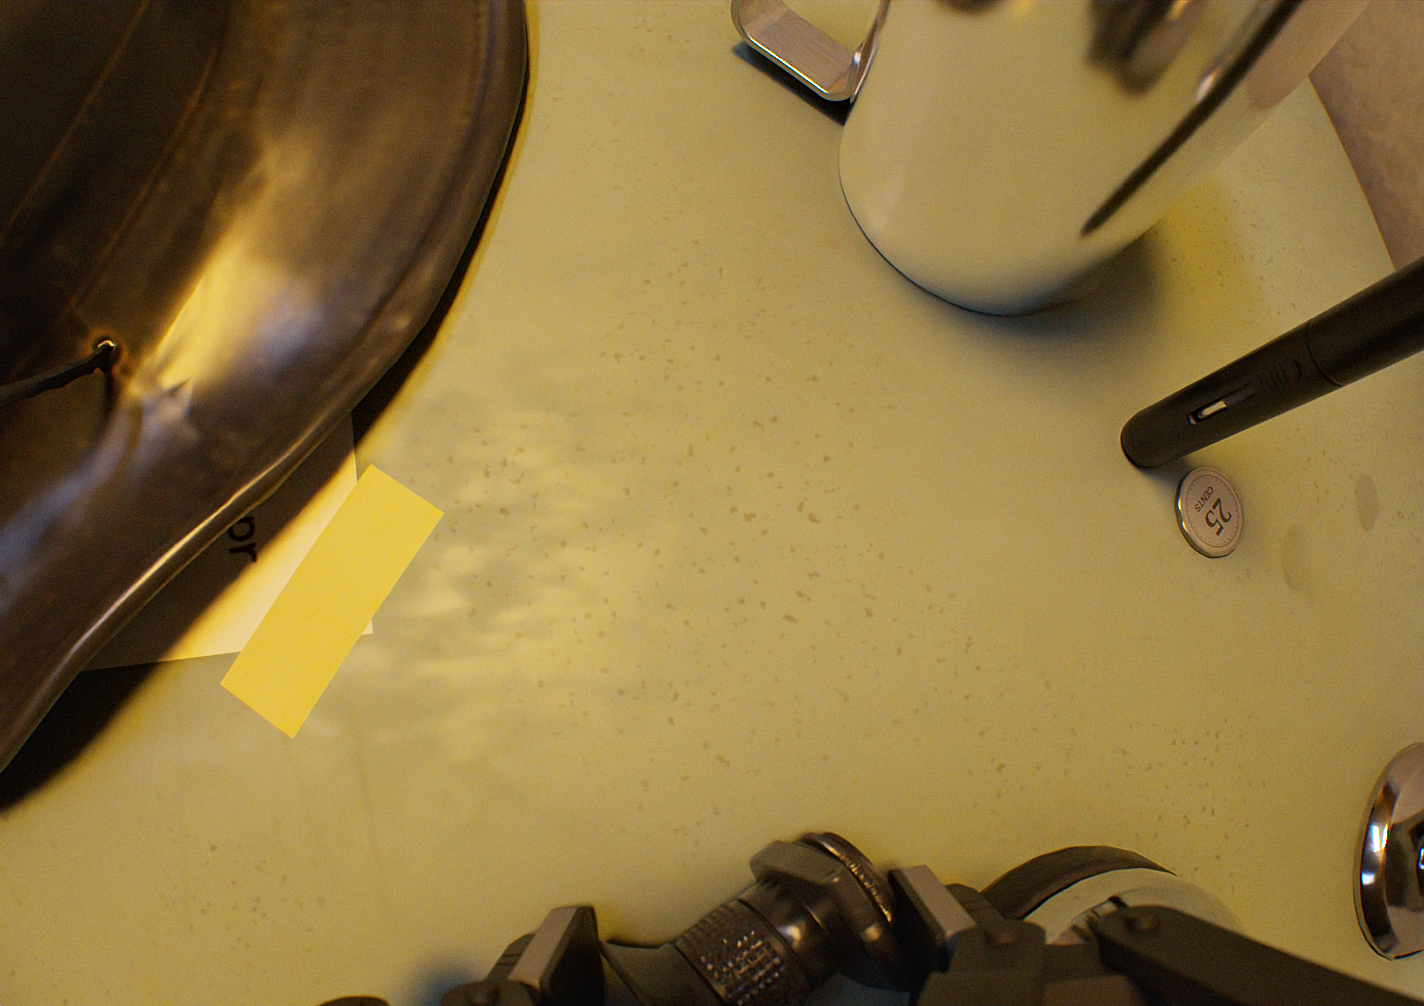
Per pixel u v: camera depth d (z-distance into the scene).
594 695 0.156
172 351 0.151
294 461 0.142
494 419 0.165
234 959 0.132
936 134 0.143
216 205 0.155
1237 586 0.185
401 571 0.155
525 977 0.106
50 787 0.132
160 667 0.143
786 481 0.172
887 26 0.139
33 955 0.123
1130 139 0.119
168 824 0.136
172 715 0.141
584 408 0.169
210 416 0.151
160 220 0.147
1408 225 0.234
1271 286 0.213
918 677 0.166
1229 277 0.210
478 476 0.162
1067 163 0.129
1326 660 0.185
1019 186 0.140
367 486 0.157
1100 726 0.170
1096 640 0.175
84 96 0.120
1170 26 0.095
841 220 0.190
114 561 0.138
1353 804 0.177
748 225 0.186
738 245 0.184
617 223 0.180
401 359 0.165
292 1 0.162
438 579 0.156
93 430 0.145
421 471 0.161
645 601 0.161
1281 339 0.135
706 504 0.168
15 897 0.125
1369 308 0.111
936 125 0.141
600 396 0.170
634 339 0.174
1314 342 0.125
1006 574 0.175
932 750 0.163
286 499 0.154
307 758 0.144
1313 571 0.191
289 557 0.152
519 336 0.170
